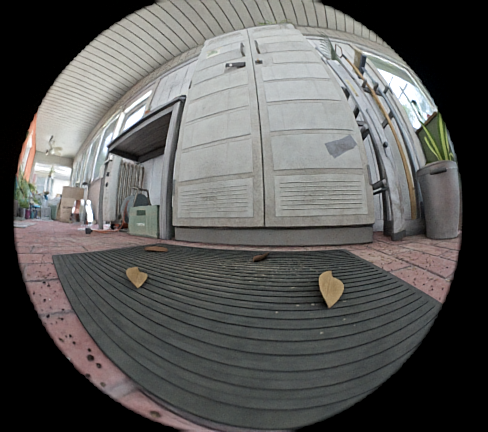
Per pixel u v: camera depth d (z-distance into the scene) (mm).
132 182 1166
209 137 604
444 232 129
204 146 612
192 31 949
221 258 342
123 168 1099
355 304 100
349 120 410
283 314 115
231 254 385
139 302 117
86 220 1121
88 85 1096
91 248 310
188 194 619
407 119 505
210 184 588
